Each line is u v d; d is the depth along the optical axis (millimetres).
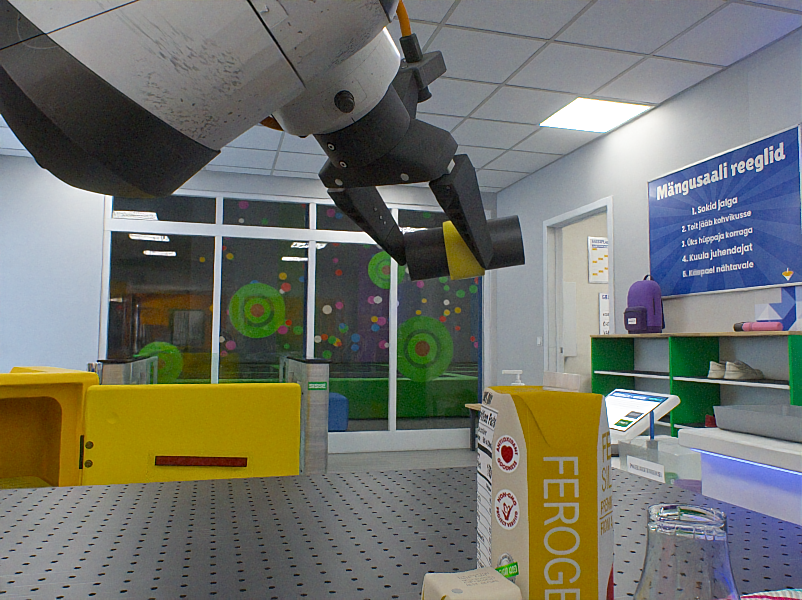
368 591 568
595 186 4965
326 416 3755
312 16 255
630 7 3033
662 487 995
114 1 238
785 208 3259
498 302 6654
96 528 753
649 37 3326
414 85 451
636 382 4394
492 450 355
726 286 3627
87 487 964
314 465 3713
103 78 243
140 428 1384
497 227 495
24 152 5445
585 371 6920
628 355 4417
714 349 3665
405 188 6501
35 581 586
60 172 269
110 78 244
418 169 412
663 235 4159
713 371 3353
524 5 3022
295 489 961
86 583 582
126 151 258
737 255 3555
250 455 1454
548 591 331
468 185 434
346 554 667
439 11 3083
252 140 5074
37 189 5583
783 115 3299
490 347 6661
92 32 239
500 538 343
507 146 5176
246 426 1455
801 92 3199
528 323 5989
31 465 1700
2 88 245
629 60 3597
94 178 267
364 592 566
